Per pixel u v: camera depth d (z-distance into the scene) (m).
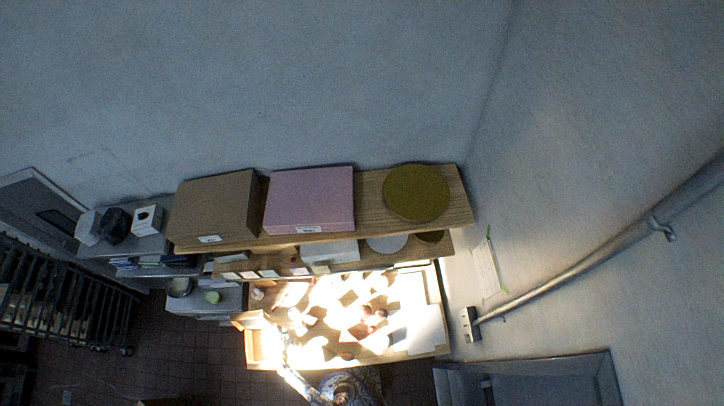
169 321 2.339
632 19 0.278
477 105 0.891
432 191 1.023
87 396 1.803
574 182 0.508
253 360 1.414
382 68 0.744
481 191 1.018
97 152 0.799
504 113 0.765
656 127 0.290
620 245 0.362
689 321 0.241
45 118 0.601
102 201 1.056
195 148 0.901
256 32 0.596
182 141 0.859
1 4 0.298
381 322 1.545
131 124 0.741
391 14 0.604
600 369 0.404
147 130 0.781
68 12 0.388
